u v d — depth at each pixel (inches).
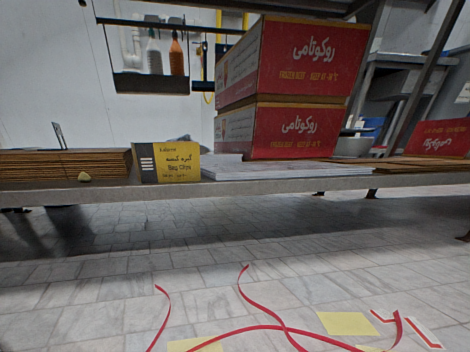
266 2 41.79
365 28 26.55
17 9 62.47
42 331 17.54
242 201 55.71
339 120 32.37
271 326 17.34
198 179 20.32
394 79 82.83
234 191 20.42
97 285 23.17
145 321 18.45
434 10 82.06
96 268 26.33
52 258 28.69
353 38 26.90
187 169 19.51
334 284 23.06
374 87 90.07
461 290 22.00
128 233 36.47
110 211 48.31
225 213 46.38
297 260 27.78
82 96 76.30
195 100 83.53
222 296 21.38
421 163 26.46
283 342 16.43
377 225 39.16
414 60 75.49
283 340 16.59
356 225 39.23
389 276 24.36
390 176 22.97
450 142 42.16
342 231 36.66
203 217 44.00
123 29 67.72
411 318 18.50
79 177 18.91
